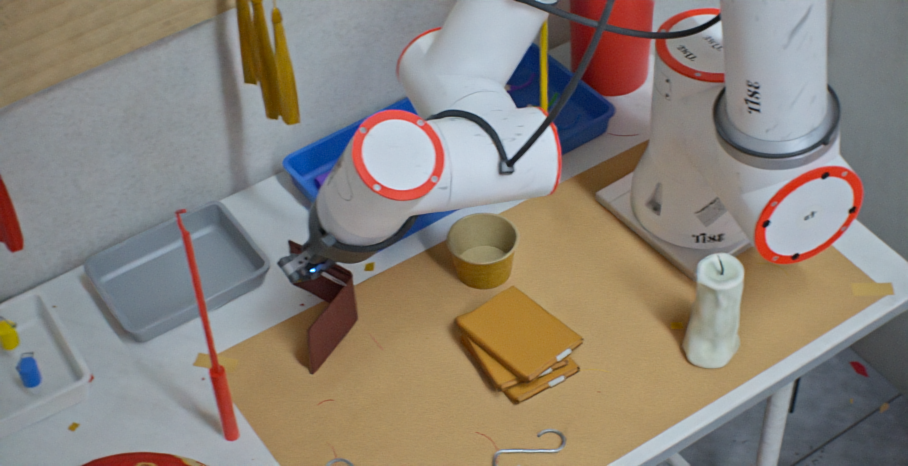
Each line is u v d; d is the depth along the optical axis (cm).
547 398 147.9
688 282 158.0
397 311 156.7
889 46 210.3
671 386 148.3
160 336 155.5
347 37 167.7
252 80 155.7
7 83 143.5
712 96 146.1
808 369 151.1
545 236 163.6
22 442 146.1
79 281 161.4
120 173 160.4
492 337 148.8
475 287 158.3
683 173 155.3
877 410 240.7
